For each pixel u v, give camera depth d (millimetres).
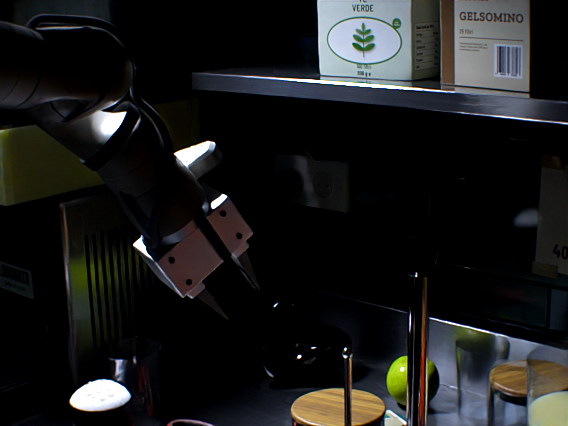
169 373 1555
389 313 1526
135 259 1509
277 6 1594
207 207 987
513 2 1128
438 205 1462
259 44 1636
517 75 1144
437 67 1308
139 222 956
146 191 936
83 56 846
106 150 908
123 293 1501
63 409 1427
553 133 1313
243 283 1730
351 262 1595
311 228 1638
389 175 1512
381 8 1271
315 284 1657
